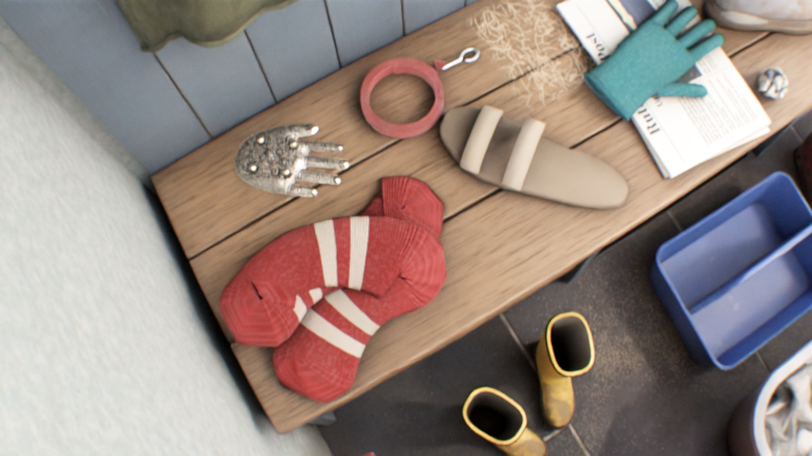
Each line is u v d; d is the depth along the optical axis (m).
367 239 0.787
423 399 1.231
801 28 0.886
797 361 0.951
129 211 0.759
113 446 0.387
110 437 0.390
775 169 1.329
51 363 0.365
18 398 0.304
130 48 0.652
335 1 0.777
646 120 0.858
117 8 0.592
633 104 0.853
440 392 1.234
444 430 1.213
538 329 1.259
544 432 1.203
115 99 0.707
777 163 1.333
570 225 0.836
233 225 0.855
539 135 0.802
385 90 0.900
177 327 0.702
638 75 0.858
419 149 0.873
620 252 1.293
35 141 0.534
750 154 1.341
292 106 0.899
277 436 0.874
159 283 0.727
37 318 0.378
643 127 0.855
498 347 1.253
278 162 0.863
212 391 0.695
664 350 1.234
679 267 1.276
